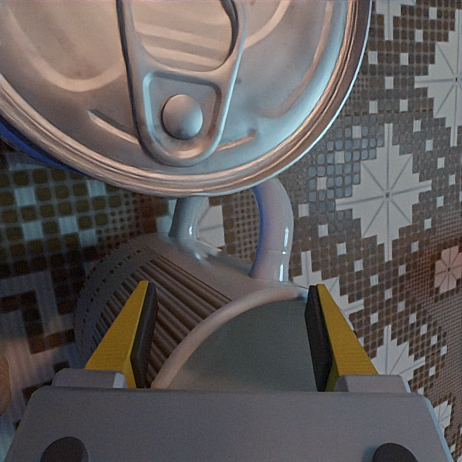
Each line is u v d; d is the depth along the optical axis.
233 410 0.060
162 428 0.058
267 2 0.083
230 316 0.110
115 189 0.184
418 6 0.259
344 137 0.245
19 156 0.161
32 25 0.063
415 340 0.320
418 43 0.264
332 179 0.247
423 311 0.319
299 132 0.092
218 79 0.079
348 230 0.262
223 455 0.055
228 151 0.084
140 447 0.056
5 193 0.162
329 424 0.059
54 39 0.065
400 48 0.257
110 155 0.072
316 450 0.056
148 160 0.076
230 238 0.218
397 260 0.292
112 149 0.072
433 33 0.270
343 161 0.248
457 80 0.291
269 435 0.057
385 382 0.087
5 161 0.160
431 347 0.334
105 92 0.070
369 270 0.278
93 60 0.068
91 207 0.180
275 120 0.088
